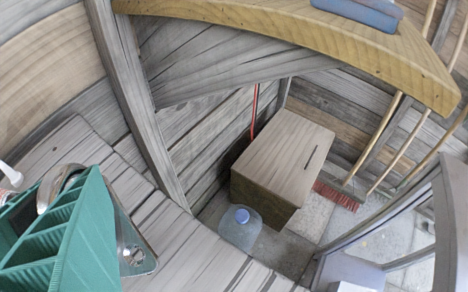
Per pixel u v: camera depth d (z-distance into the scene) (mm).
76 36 219
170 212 153
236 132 908
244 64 193
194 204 886
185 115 548
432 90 78
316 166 796
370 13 102
